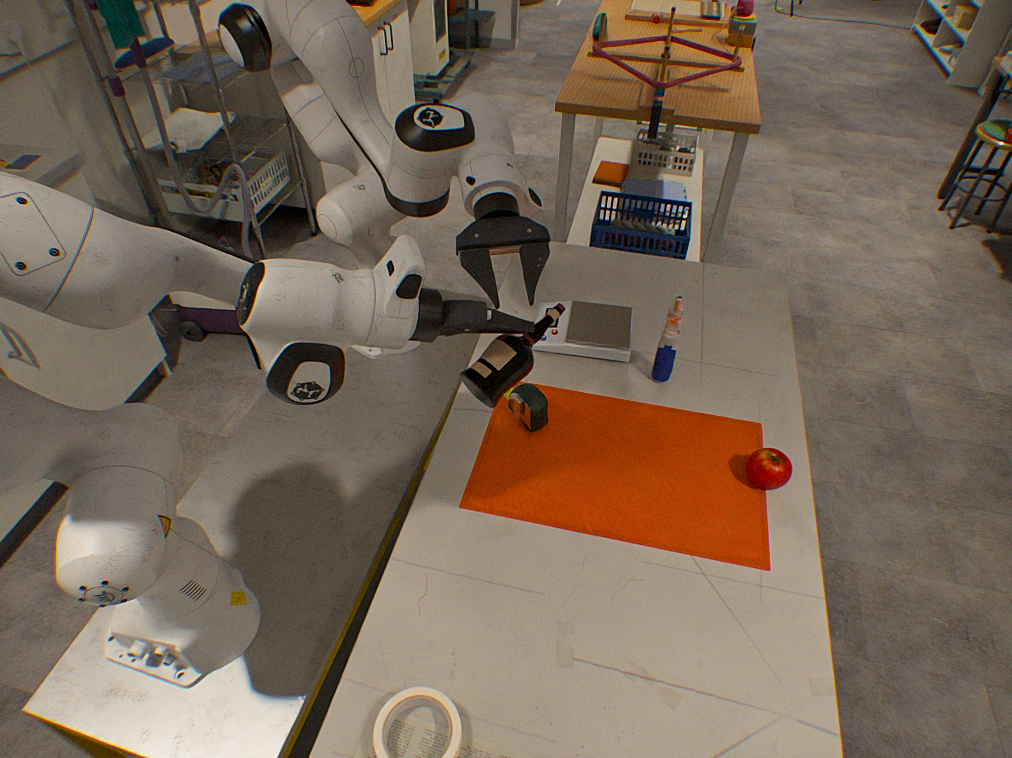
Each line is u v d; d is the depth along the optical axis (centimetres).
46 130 227.1
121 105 211.8
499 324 77.4
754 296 141.3
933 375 256.0
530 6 616.1
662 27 285.6
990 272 308.5
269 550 107.4
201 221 318.7
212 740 86.6
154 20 266.5
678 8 297.1
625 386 120.8
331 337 70.9
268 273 66.5
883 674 172.0
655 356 117.8
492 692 81.4
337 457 121.6
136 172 264.5
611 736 77.8
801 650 85.6
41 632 176.7
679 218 286.9
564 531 98.3
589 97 225.7
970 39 465.4
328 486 116.9
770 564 94.6
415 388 134.9
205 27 297.2
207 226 323.9
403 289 70.3
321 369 72.1
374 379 136.6
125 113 213.8
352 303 69.8
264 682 92.2
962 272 308.0
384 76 353.7
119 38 183.9
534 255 88.5
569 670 83.5
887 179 374.9
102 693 90.5
